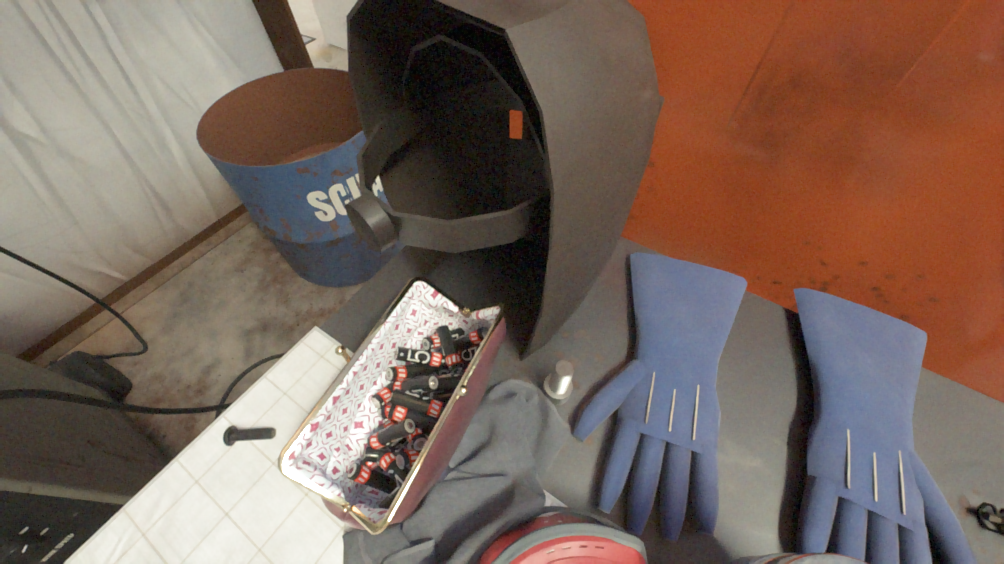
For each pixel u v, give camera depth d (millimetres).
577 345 445
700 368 396
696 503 335
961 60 442
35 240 1245
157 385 1336
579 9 201
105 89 1223
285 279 1590
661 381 391
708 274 468
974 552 327
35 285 1301
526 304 479
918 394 405
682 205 789
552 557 271
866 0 453
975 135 480
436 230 250
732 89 597
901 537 319
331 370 432
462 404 302
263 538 341
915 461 346
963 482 357
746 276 815
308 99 1464
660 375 394
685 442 357
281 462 276
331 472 313
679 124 676
